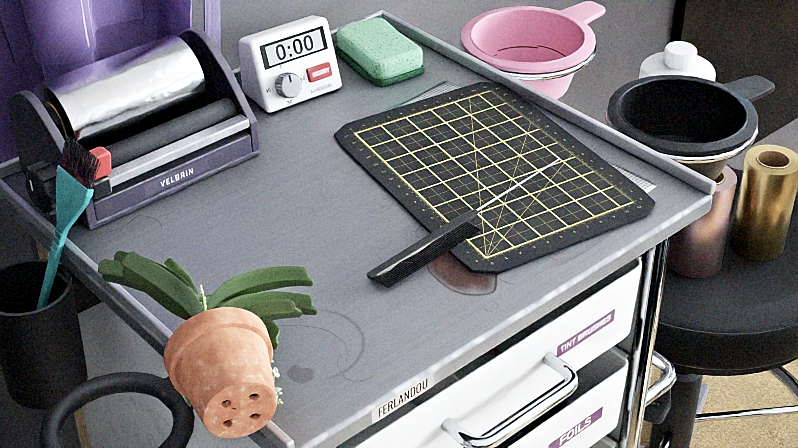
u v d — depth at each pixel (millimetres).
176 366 770
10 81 1091
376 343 865
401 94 1136
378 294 908
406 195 1002
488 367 941
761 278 1420
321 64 1120
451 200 996
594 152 1051
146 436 1050
